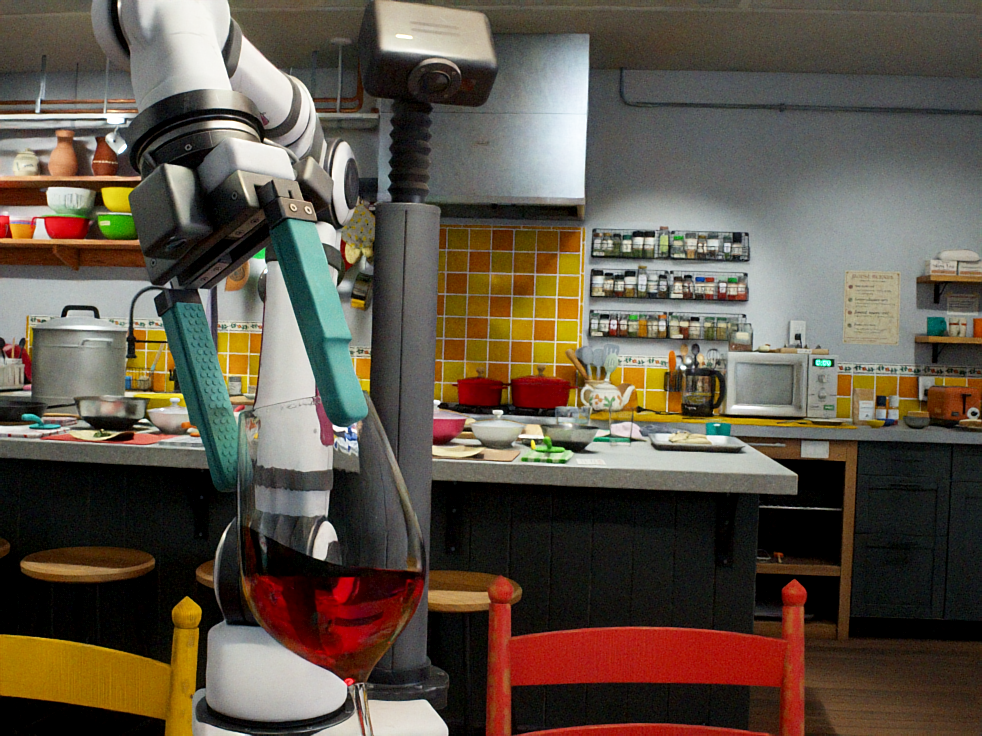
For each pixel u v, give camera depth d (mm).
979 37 4462
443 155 4745
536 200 4705
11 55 5247
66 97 5566
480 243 5343
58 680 1227
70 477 3021
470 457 2626
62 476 3023
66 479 3022
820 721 3497
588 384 5157
